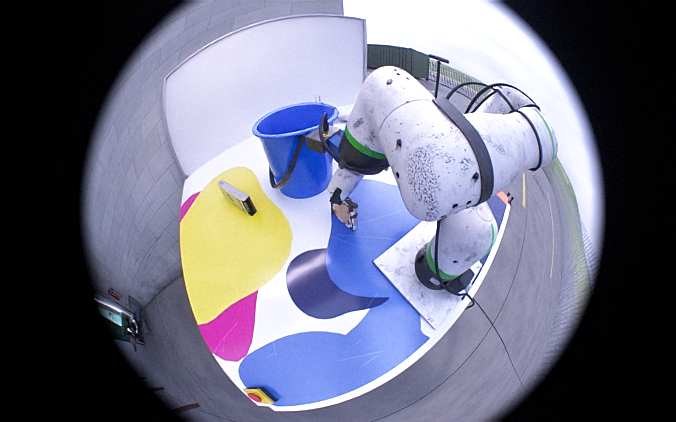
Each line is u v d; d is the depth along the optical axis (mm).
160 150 494
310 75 891
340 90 1104
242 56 504
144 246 569
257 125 479
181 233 528
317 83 967
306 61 789
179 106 423
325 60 846
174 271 1041
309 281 452
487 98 217
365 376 274
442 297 393
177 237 956
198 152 758
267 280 448
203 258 470
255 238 532
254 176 721
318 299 421
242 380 203
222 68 479
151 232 656
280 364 289
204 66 352
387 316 387
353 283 449
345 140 292
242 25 239
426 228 537
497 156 111
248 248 509
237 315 368
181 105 433
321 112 572
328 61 863
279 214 591
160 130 399
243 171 750
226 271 453
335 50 807
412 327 359
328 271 471
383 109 176
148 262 639
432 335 332
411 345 324
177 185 771
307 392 227
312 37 639
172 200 784
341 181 365
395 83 167
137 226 438
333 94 1101
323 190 648
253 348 309
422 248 466
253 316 375
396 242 521
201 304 360
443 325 347
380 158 280
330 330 368
